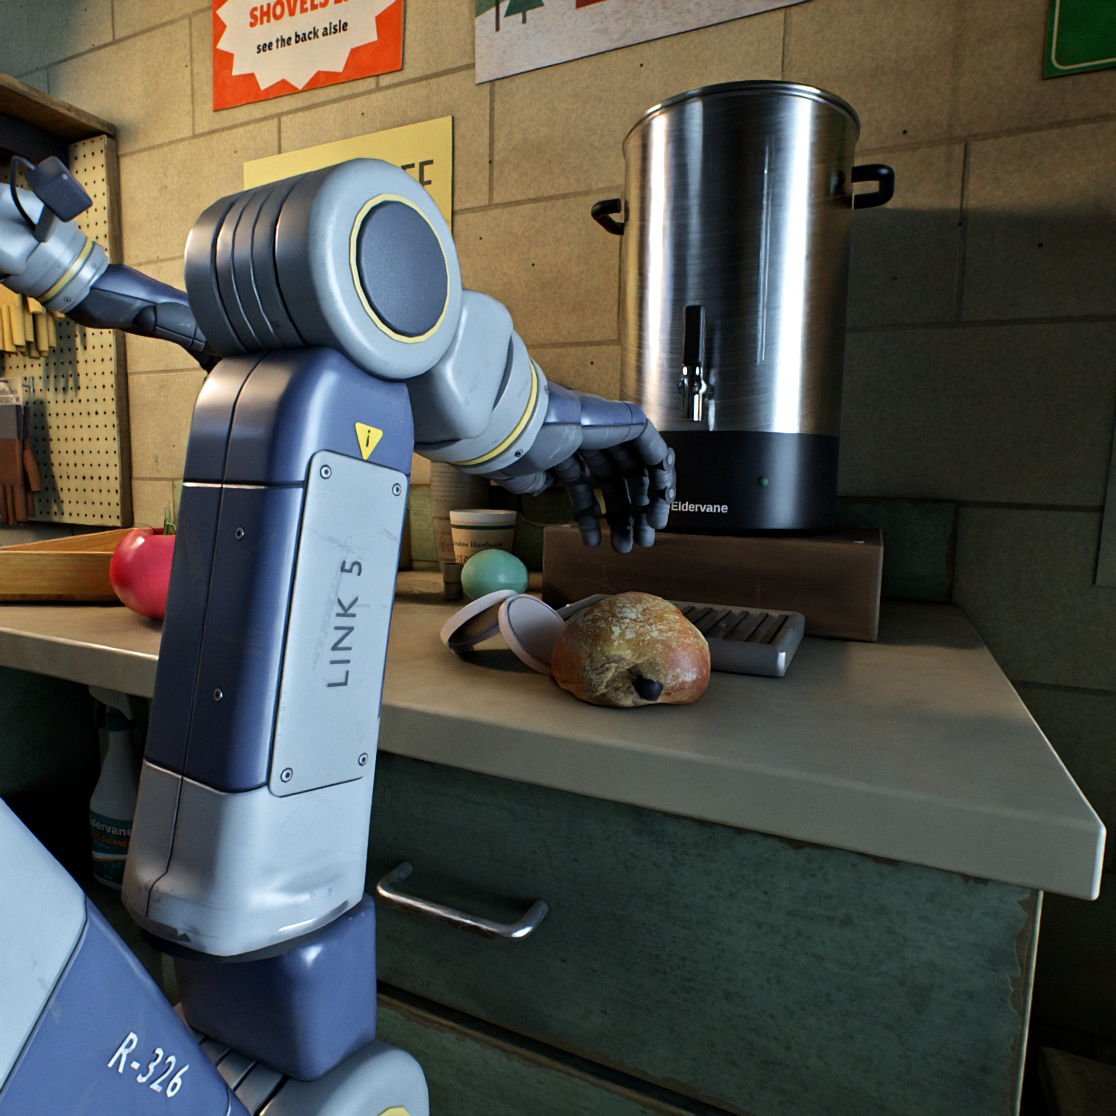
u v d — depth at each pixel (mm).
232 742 194
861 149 812
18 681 1076
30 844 132
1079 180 732
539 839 425
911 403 818
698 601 661
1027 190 751
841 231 649
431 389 249
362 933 230
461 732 411
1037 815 297
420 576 939
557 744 386
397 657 529
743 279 620
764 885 372
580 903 418
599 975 418
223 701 197
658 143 646
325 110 1111
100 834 890
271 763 196
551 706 425
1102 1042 800
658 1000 404
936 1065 345
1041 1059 538
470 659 528
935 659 553
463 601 764
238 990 218
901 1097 353
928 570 813
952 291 789
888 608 773
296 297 199
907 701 446
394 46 1045
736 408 633
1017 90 746
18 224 449
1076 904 798
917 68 781
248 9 1150
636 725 395
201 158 1228
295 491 197
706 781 353
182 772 202
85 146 1311
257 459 199
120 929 818
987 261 773
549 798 420
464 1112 471
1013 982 328
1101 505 752
